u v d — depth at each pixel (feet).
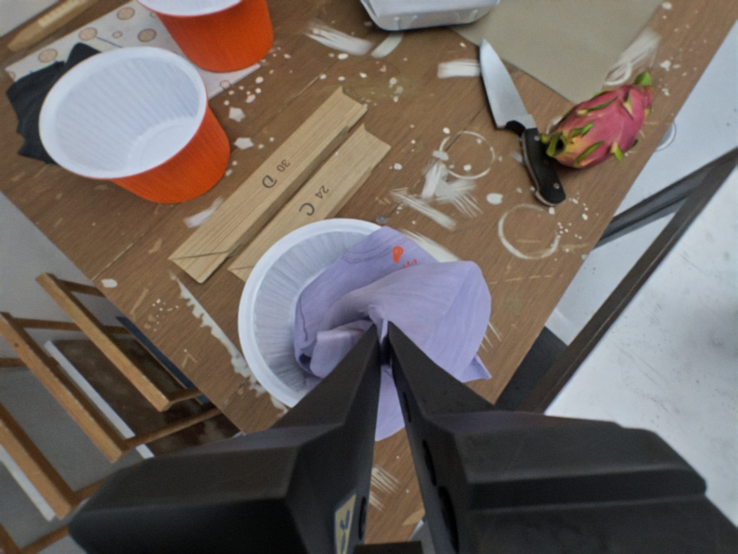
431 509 0.204
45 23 1.273
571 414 0.905
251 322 0.696
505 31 1.287
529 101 1.185
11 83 1.213
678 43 1.275
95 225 1.031
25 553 1.518
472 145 1.125
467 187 1.073
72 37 1.271
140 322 0.935
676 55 1.255
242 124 1.154
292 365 0.794
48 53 1.245
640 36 1.286
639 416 0.903
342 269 0.812
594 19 1.312
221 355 0.906
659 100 1.186
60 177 1.086
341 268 0.814
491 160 1.106
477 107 1.177
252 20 1.097
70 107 0.898
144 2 0.970
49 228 1.028
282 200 1.028
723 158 1.324
